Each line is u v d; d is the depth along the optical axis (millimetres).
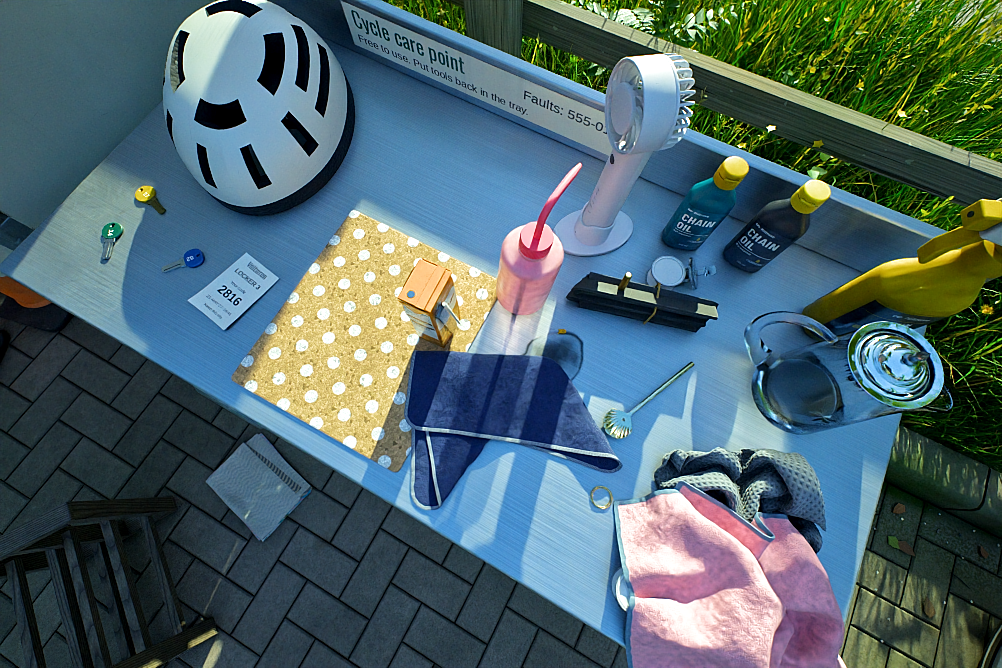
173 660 1166
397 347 516
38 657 995
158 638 1181
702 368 510
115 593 1136
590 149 587
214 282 540
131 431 1342
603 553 453
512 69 539
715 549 407
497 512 464
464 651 1168
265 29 508
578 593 442
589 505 466
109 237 559
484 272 547
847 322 465
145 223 569
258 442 1319
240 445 1304
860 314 447
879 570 1224
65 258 554
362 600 1204
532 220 569
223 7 526
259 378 506
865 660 1163
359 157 599
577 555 452
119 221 570
